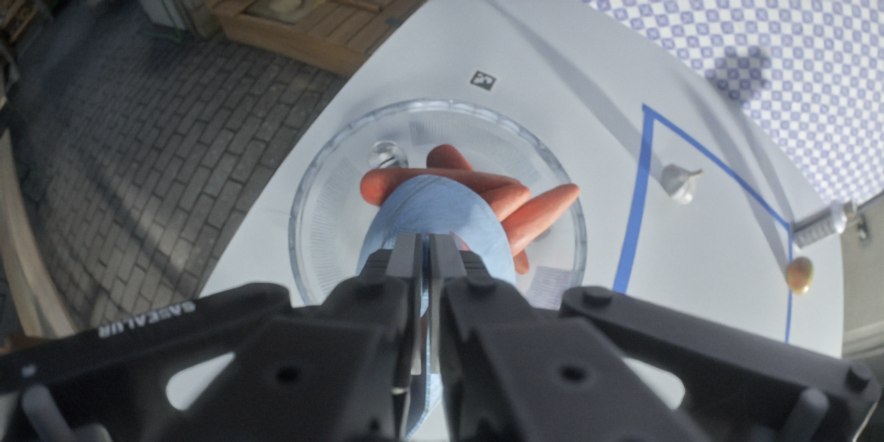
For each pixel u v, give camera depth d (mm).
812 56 304
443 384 55
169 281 967
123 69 1312
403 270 64
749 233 423
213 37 1403
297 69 1333
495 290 52
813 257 433
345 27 1157
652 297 368
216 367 296
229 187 1114
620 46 539
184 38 1403
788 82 399
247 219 357
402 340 52
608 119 460
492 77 462
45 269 489
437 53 471
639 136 457
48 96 1226
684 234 405
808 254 432
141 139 1153
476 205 235
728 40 445
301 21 1164
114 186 1060
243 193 1111
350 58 1200
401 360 52
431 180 258
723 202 436
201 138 1177
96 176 1063
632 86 498
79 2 1793
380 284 51
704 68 540
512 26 515
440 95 441
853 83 241
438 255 73
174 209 1063
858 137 302
